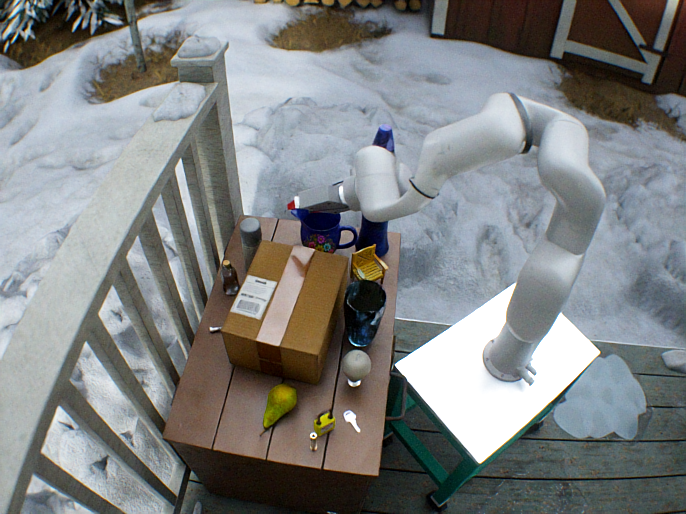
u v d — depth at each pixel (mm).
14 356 588
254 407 998
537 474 1378
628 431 1444
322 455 933
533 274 771
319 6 3619
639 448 1401
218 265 1388
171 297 1071
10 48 3500
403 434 1276
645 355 1647
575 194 670
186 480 1260
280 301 1012
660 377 1579
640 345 1678
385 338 1111
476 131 723
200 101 989
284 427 971
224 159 1223
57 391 576
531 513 1295
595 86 2887
